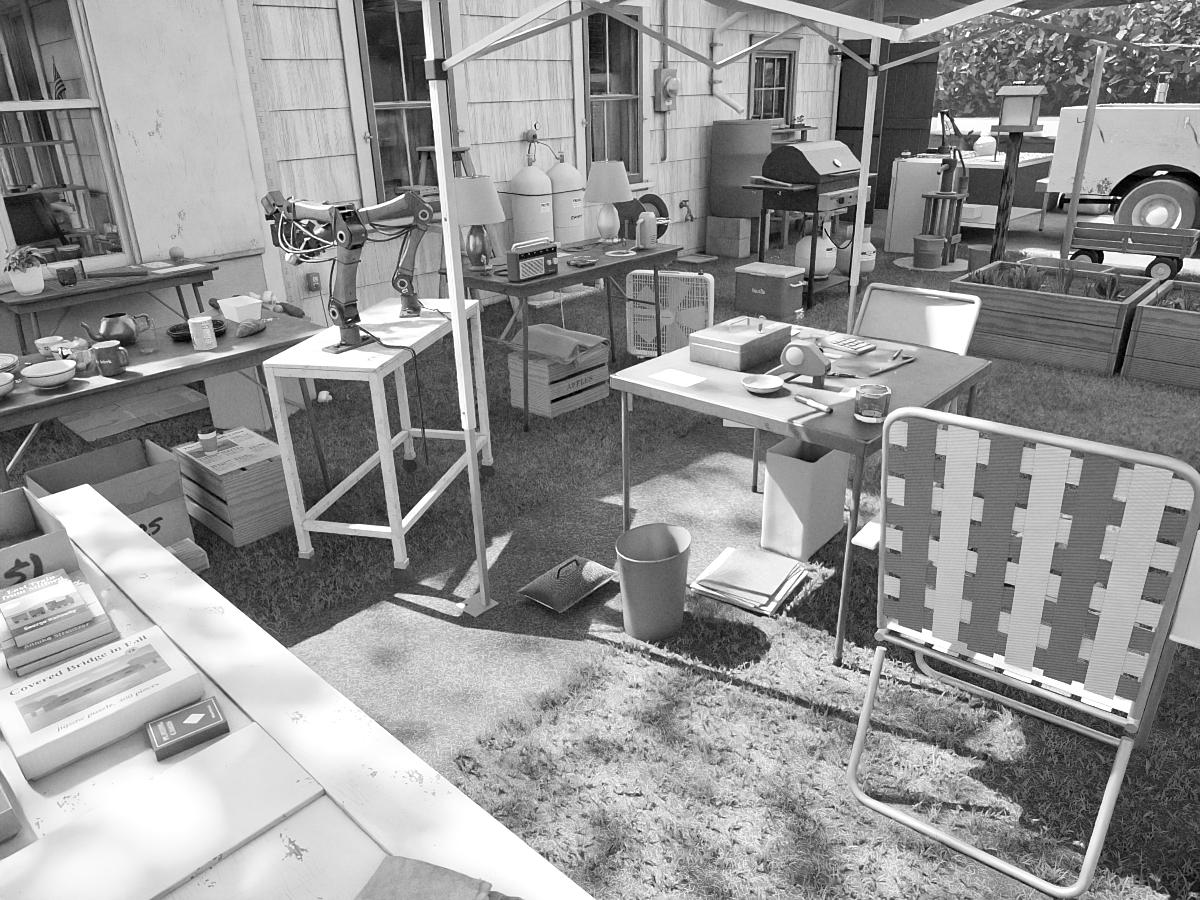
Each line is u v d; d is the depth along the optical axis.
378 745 1.073
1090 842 1.610
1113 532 1.362
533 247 3.775
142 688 1.125
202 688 1.163
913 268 7.301
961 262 7.538
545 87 6.385
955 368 2.534
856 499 2.136
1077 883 1.623
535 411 4.259
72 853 0.924
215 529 3.161
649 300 4.943
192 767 1.043
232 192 4.820
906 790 1.898
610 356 5.112
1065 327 4.623
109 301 4.501
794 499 2.808
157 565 1.510
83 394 2.485
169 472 2.889
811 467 2.722
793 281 5.836
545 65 6.337
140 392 2.630
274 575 2.859
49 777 1.042
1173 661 2.296
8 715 1.079
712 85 7.802
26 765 1.017
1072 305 4.563
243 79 4.715
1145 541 1.334
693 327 4.916
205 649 1.272
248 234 4.953
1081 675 1.546
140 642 1.223
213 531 3.185
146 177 4.462
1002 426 1.395
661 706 2.191
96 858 0.917
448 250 2.223
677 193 7.894
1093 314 4.505
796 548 2.865
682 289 4.836
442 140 2.105
